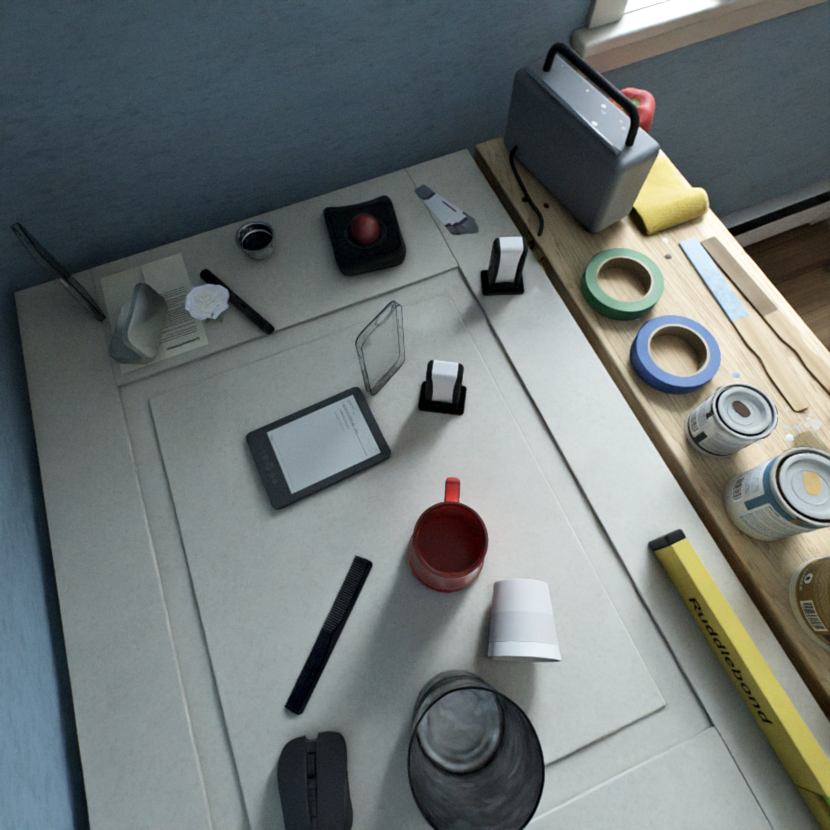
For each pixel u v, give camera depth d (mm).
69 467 687
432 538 637
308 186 909
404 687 585
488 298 779
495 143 895
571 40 858
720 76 1076
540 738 564
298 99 768
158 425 710
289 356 748
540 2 786
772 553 629
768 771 549
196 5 622
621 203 768
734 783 545
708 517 658
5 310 796
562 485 674
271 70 718
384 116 849
